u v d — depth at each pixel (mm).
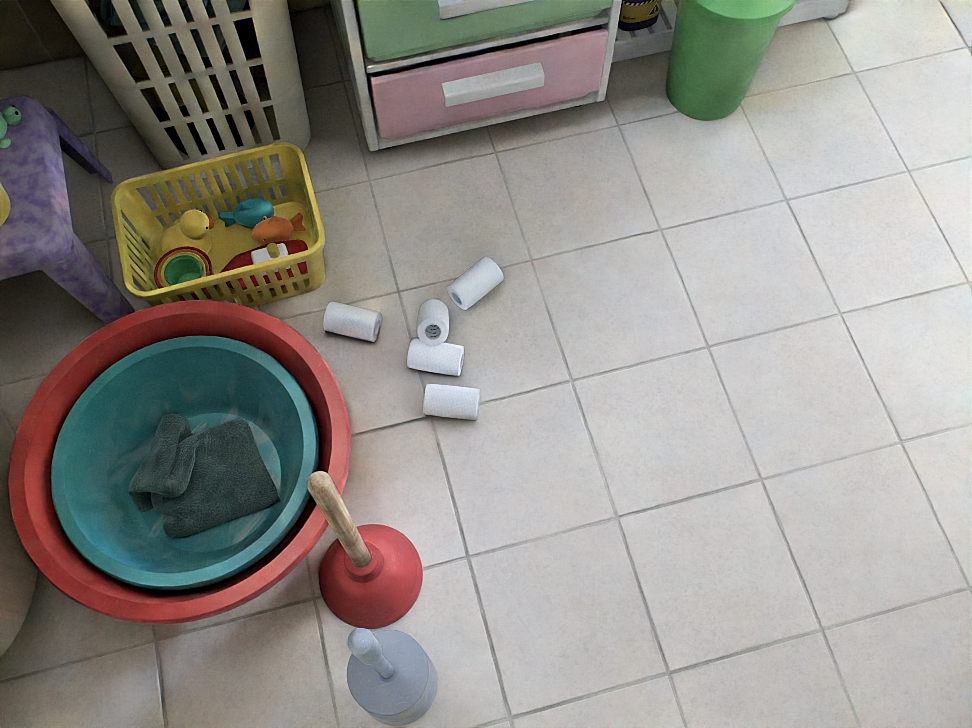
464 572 1238
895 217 1456
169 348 1236
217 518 1246
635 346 1370
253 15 1205
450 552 1249
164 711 1172
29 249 1193
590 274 1419
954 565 1237
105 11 1251
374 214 1465
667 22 1620
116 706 1173
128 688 1182
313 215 1327
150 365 1241
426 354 1319
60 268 1236
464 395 1292
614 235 1446
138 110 1316
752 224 1453
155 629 1211
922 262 1423
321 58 1593
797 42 1600
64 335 1384
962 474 1287
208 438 1273
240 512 1251
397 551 1179
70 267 1240
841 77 1569
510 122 1536
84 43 1193
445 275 1421
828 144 1513
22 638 1207
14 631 1142
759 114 1539
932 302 1395
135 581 1112
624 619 1212
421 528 1262
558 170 1497
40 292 1413
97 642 1205
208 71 1276
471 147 1516
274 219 1397
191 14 1238
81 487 1189
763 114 1539
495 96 1414
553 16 1295
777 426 1318
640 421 1322
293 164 1389
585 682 1180
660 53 1592
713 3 1300
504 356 1365
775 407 1329
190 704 1173
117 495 1249
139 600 1092
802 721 1160
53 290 1414
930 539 1251
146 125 1351
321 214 1466
